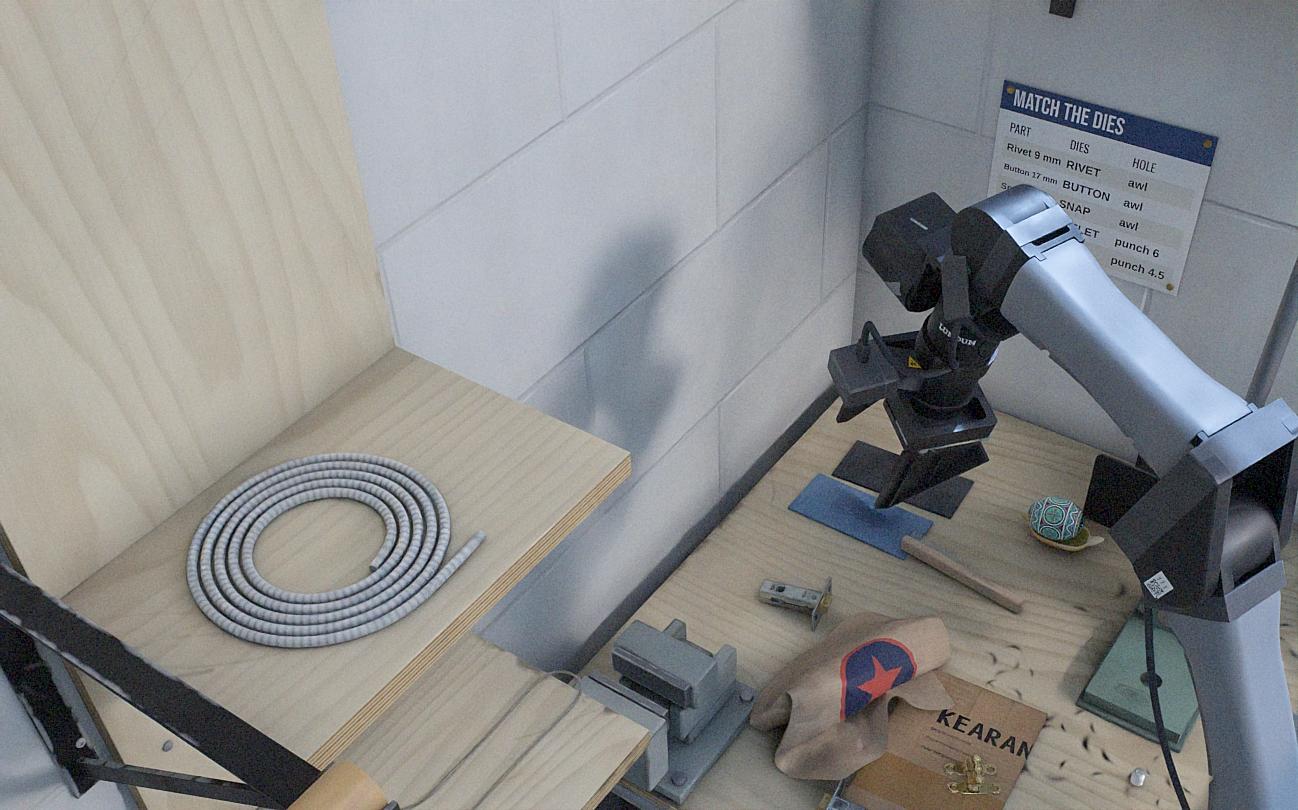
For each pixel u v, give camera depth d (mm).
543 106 1008
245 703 736
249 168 787
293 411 894
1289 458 887
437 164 938
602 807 1407
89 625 720
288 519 835
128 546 823
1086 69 1290
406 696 1096
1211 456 858
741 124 1252
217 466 858
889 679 1258
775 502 1498
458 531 822
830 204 1471
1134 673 1291
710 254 1299
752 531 1468
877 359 1061
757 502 1499
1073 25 1272
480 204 992
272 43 766
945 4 1334
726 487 1534
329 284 876
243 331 832
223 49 741
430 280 980
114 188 719
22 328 706
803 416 1636
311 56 793
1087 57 1282
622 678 1243
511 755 1052
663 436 1363
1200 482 860
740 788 1240
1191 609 932
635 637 1231
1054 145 1353
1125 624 1352
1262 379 1095
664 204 1197
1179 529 894
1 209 671
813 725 1220
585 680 1198
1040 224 952
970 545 1443
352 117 858
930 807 1214
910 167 1469
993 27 1319
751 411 1510
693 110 1177
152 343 779
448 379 924
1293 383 1356
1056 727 1275
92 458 775
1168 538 906
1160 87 1259
